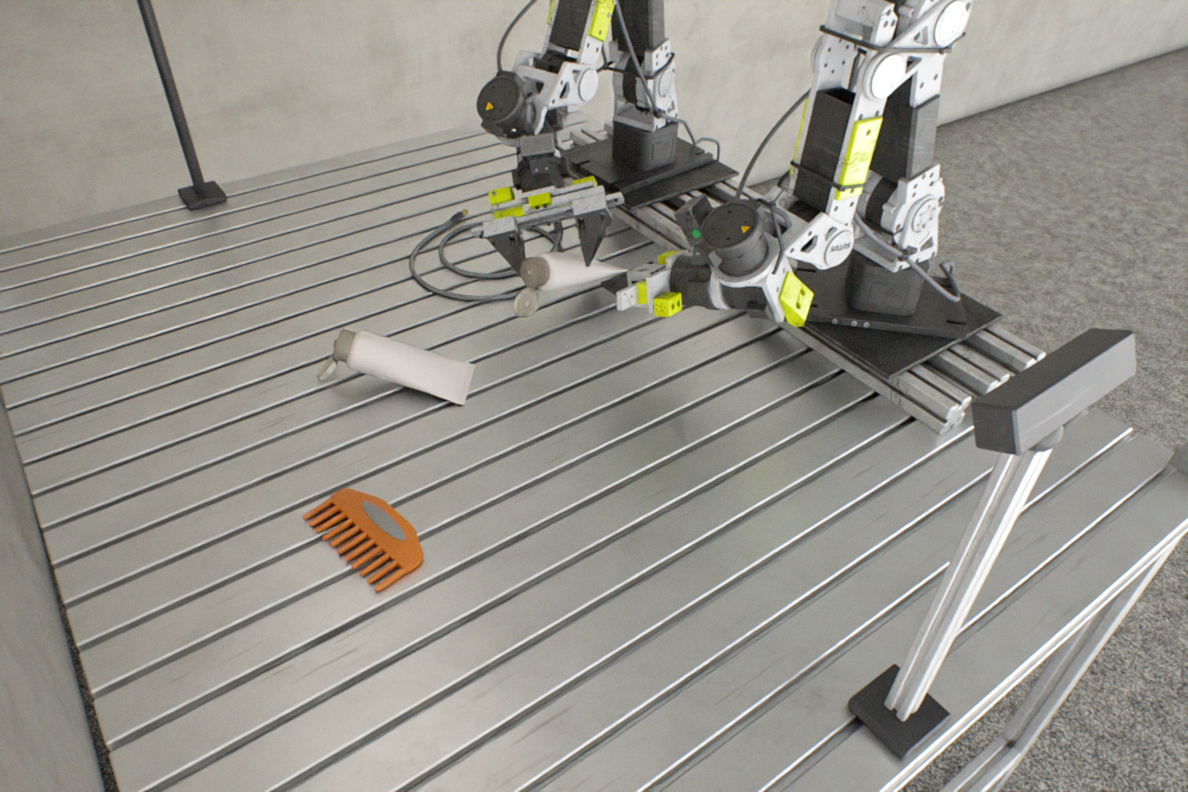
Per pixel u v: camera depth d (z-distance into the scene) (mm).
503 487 894
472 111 2352
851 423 989
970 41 3506
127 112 1863
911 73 824
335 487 891
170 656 733
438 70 2228
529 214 1097
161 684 710
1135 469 944
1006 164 3426
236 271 1201
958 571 582
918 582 814
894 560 834
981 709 727
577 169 1380
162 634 746
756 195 1341
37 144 1798
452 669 728
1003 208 3129
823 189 887
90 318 1104
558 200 1079
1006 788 1461
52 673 1395
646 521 876
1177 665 1659
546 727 690
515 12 2264
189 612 765
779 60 2930
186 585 787
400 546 820
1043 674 1186
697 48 2691
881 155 945
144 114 1885
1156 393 2313
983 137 3631
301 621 761
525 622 767
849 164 852
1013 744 1297
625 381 1037
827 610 786
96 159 1879
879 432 979
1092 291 2705
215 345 1068
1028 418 443
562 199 1078
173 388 1002
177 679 713
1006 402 444
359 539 827
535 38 2341
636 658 742
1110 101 4004
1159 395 2307
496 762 667
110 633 750
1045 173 3372
